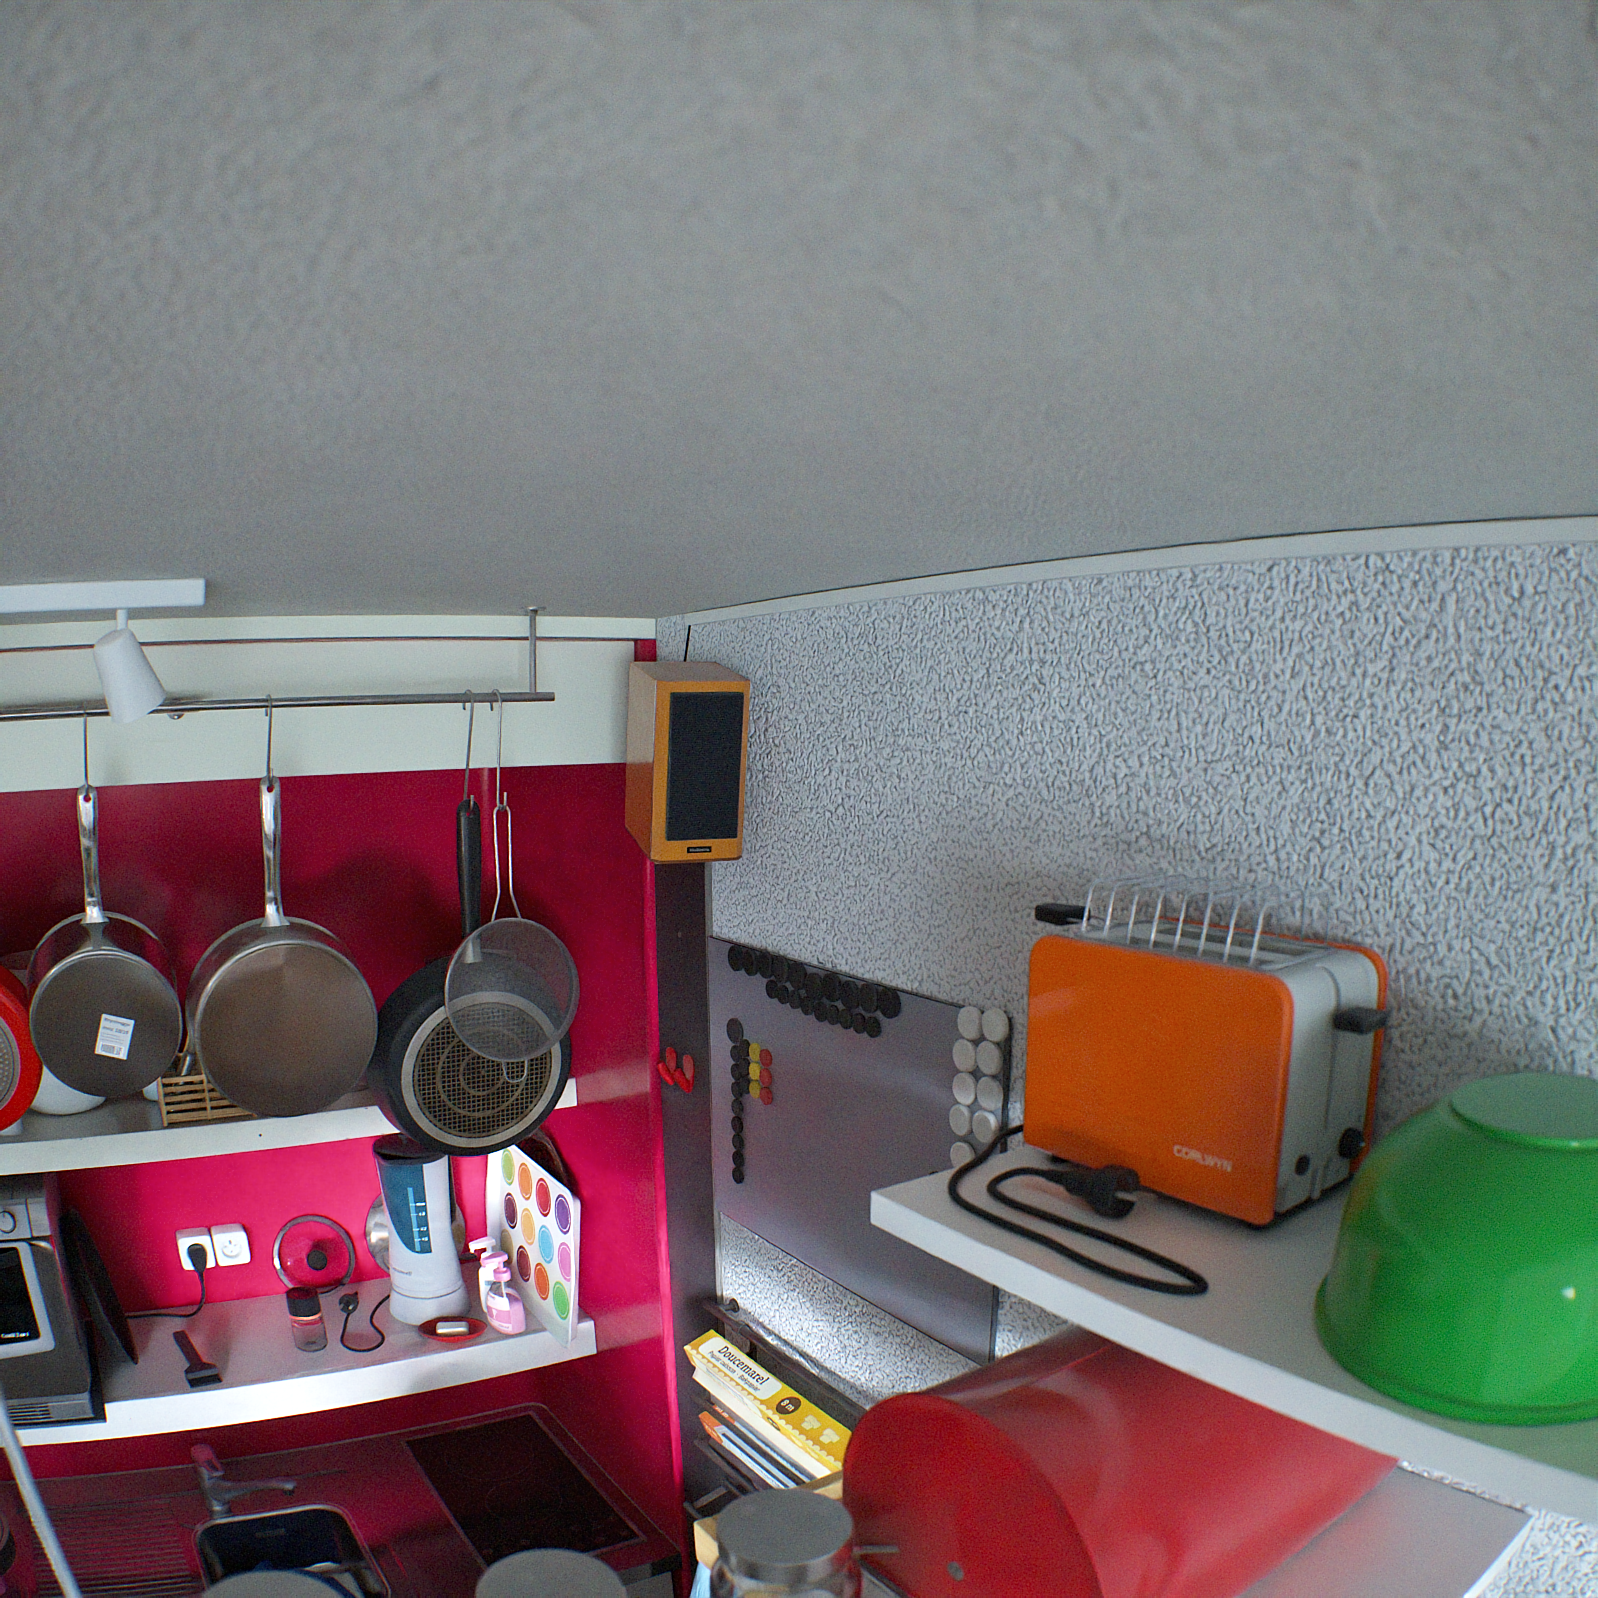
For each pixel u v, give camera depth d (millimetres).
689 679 1391
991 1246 751
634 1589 1780
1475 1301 481
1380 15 169
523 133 242
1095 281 349
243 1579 455
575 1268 1887
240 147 224
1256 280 333
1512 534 677
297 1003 1302
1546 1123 525
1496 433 477
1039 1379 652
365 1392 1762
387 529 811
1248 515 769
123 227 253
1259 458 592
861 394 502
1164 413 514
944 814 1198
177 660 1334
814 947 1398
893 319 398
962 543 960
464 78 211
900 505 786
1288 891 803
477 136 241
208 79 189
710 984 1585
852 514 823
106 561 820
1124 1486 577
